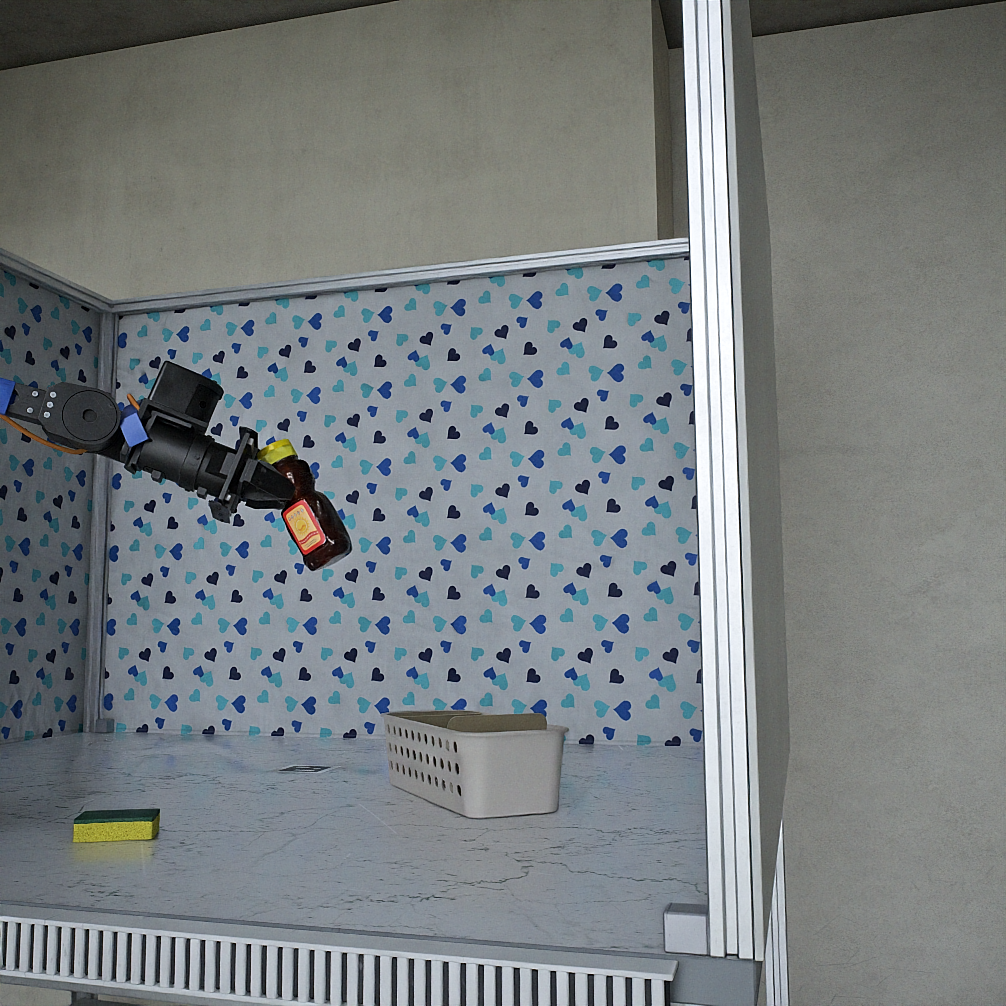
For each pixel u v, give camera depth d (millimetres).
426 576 2085
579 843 1052
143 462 1110
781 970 1772
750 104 1118
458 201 2324
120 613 2274
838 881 2307
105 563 2286
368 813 1231
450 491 2091
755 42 2579
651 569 1961
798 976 2306
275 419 2222
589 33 2289
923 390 2381
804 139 2519
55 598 2168
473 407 2098
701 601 712
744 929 680
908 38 2482
